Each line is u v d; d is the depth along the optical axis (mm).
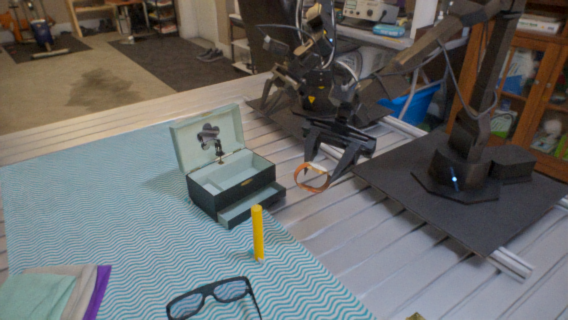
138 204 926
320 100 1242
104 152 1144
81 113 3240
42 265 762
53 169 1067
